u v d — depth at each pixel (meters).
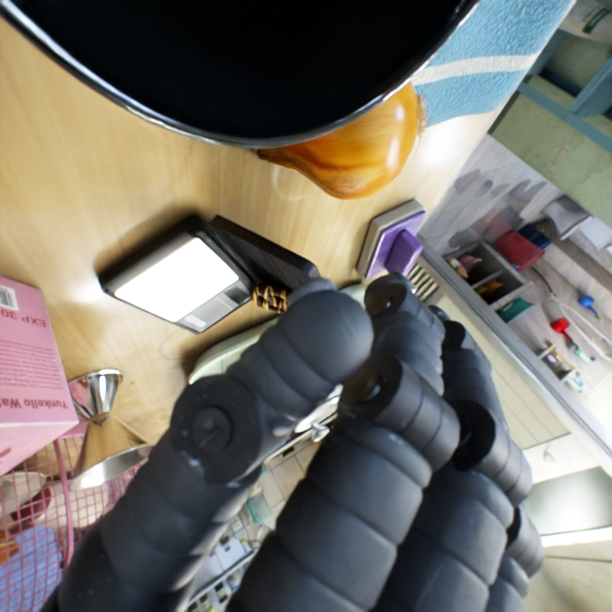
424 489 0.052
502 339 2.021
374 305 0.068
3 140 0.128
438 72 0.214
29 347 0.159
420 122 0.160
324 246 0.330
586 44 1.297
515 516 0.058
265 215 0.245
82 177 0.155
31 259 0.173
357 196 0.170
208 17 0.092
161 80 0.073
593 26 1.130
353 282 0.451
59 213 0.162
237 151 0.189
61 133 0.137
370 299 0.075
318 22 0.099
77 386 0.279
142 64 0.071
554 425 1.862
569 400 1.870
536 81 1.466
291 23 0.099
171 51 0.081
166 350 0.324
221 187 0.203
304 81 0.095
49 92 0.125
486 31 0.211
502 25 0.213
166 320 0.259
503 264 3.466
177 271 0.218
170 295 0.234
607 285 4.066
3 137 0.128
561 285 4.242
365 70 0.095
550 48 1.326
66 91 0.127
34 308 0.178
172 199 0.191
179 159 0.174
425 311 0.064
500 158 2.247
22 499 0.377
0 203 0.145
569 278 4.306
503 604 0.053
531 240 4.197
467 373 0.065
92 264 0.197
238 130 0.080
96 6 0.068
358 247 0.373
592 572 2.041
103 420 0.277
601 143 1.100
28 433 0.141
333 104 0.093
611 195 1.384
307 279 0.214
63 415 0.153
